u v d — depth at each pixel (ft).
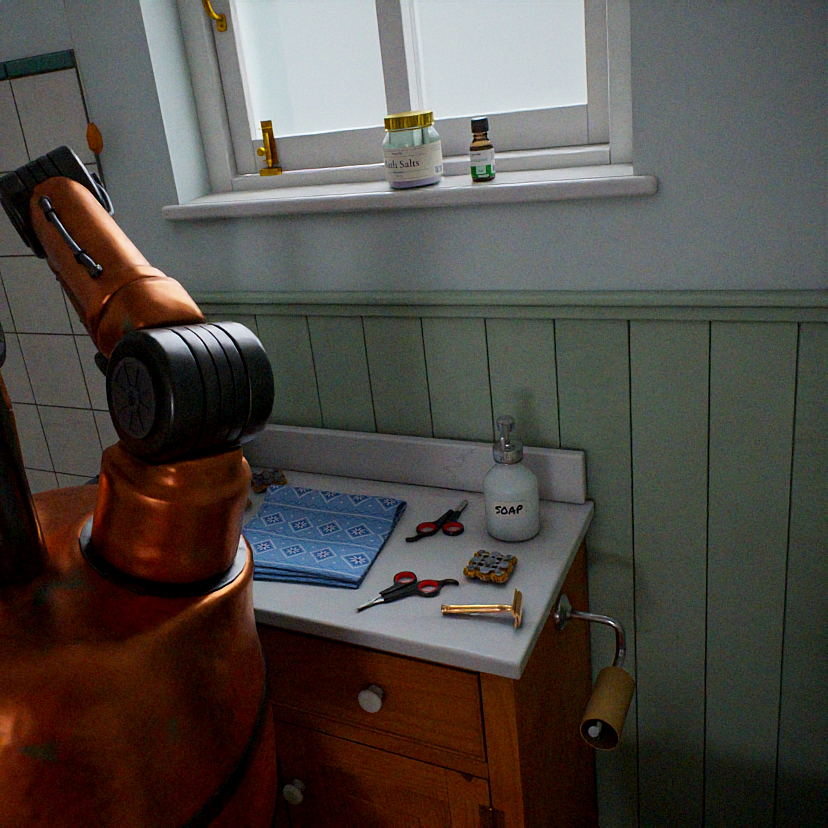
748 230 3.418
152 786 2.318
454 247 4.033
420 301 4.117
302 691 3.847
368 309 4.300
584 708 4.364
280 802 4.213
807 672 3.930
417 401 4.386
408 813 3.821
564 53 3.992
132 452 2.438
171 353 2.298
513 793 3.461
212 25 4.608
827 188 3.239
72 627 2.314
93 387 5.514
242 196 4.606
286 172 4.733
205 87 4.694
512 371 4.076
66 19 4.603
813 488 3.619
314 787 4.046
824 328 3.377
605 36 3.837
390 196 4.034
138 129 4.644
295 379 4.704
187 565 2.495
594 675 4.487
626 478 4.000
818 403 3.488
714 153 3.375
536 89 4.108
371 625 3.460
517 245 3.886
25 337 5.649
